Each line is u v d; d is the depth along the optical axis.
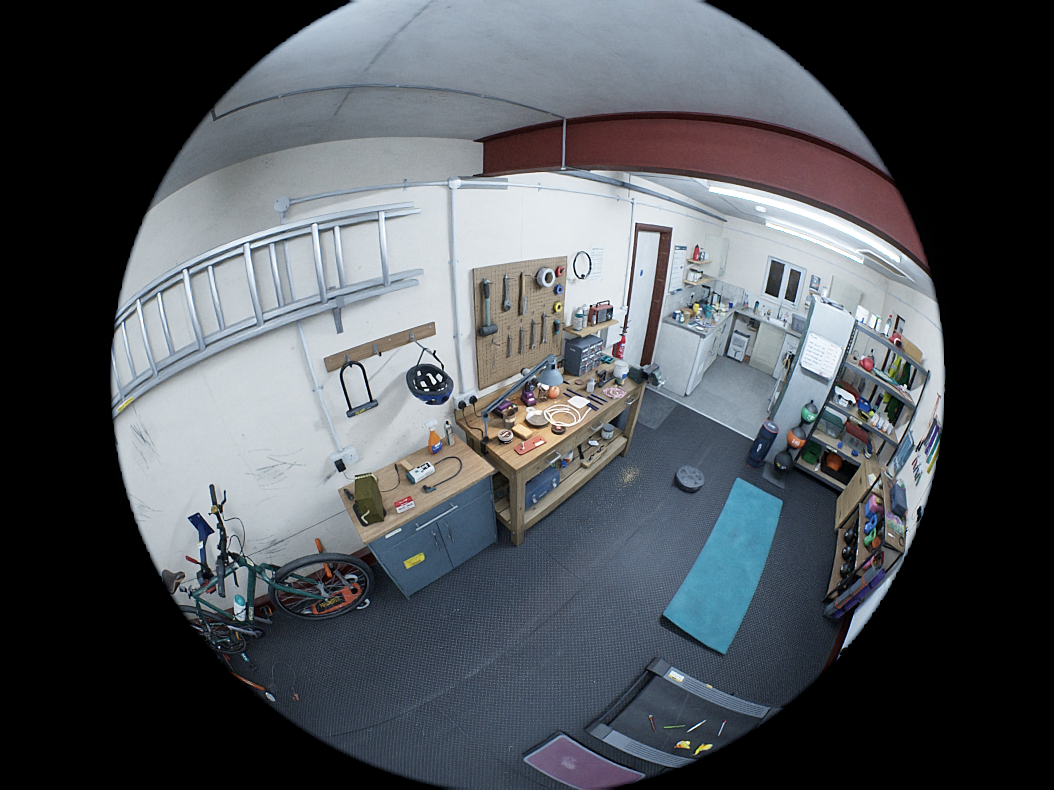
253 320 0.867
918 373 1.226
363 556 1.730
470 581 1.832
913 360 1.149
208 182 0.518
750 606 1.446
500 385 2.141
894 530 0.769
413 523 1.415
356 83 0.417
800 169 0.480
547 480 2.194
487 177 1.412
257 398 1.036
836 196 0.427
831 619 0.984
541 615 1.631
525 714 1.019
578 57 0.405
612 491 2.565
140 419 0.522
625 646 1.397
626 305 2.935
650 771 0.463
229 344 0.773
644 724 0.811
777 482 2.444
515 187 1.567
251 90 0.203
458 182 1.303
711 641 1.292
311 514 1.412
